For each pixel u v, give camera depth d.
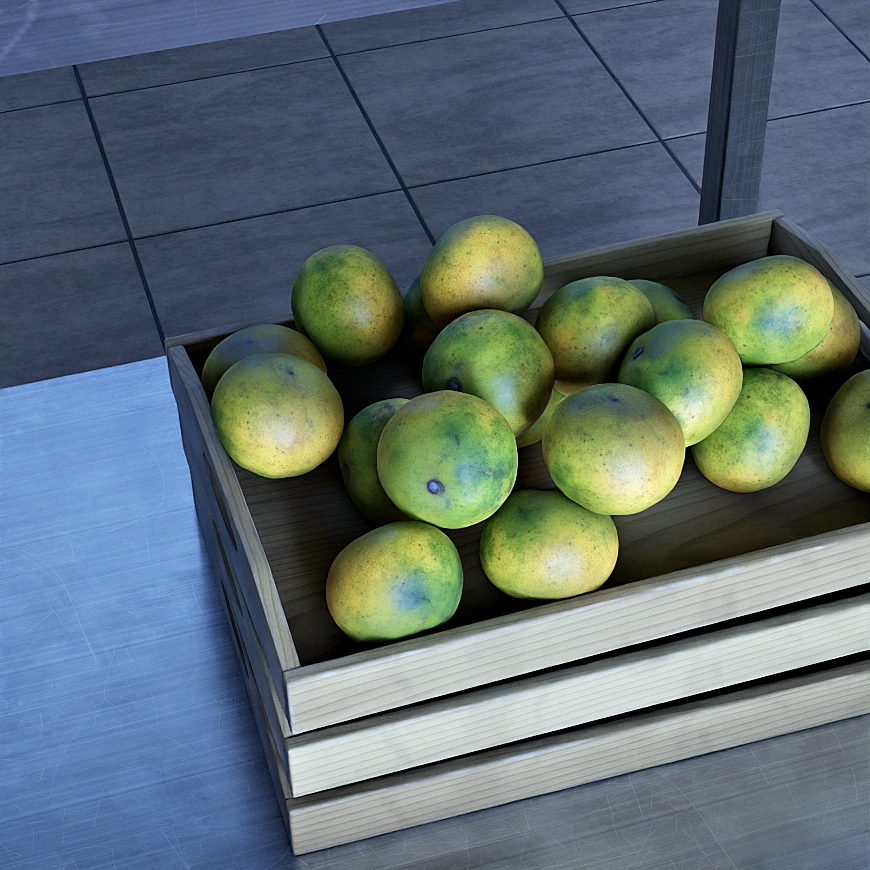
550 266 1.279
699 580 1.052
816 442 1.188
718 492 1.154
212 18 0.499
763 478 1.112
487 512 1.036
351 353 1.182
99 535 1.319
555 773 1.129
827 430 1.134
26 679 1.218
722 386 1.060
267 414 1.074
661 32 2.248
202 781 1.152
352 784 1.095
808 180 2.001
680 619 1.069
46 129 2.104
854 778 1.146
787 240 1.300
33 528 1.325
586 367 1.108
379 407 1.105
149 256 1.916
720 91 1.446
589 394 1.029
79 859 1.110
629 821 1.124
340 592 1.017
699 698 1.184
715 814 1.127
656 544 1.120
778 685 1.147
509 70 2.186
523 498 1.047
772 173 2.013
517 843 1.113
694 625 1.077
